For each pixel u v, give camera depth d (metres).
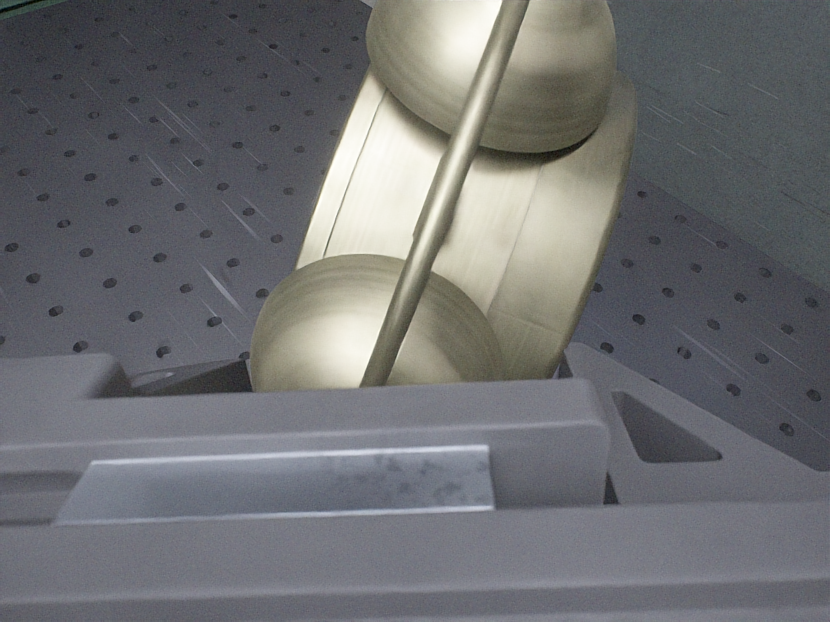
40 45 0.785
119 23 0.828
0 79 0.737
